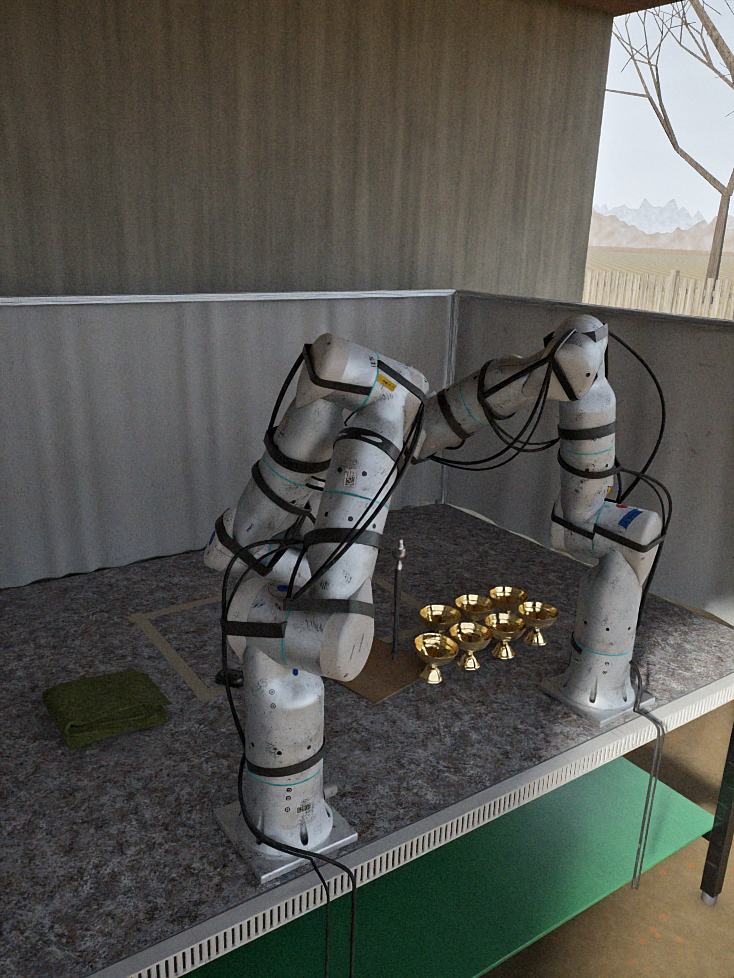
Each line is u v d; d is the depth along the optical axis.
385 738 1.589
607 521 1.601
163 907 1.179
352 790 1.438
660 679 1.835
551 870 1.997
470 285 2.888
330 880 1.245
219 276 2.358
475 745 1.576
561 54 2.829
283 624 1.153
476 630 1.892
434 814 1.390
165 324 2.243
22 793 1.404
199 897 1.198
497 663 1.881
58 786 1.424
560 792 2.279
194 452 2.387
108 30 2.020
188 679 1.772
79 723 1.544
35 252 2.068
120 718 1.583
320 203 2.473
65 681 1.750
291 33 2.279
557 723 1.656
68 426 2.161
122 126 2.100
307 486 1.322
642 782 2.333
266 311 2.408
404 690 1.758
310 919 1.833
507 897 1.912
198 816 1.363
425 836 1.350
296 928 1.808
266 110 2.300
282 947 1.759
